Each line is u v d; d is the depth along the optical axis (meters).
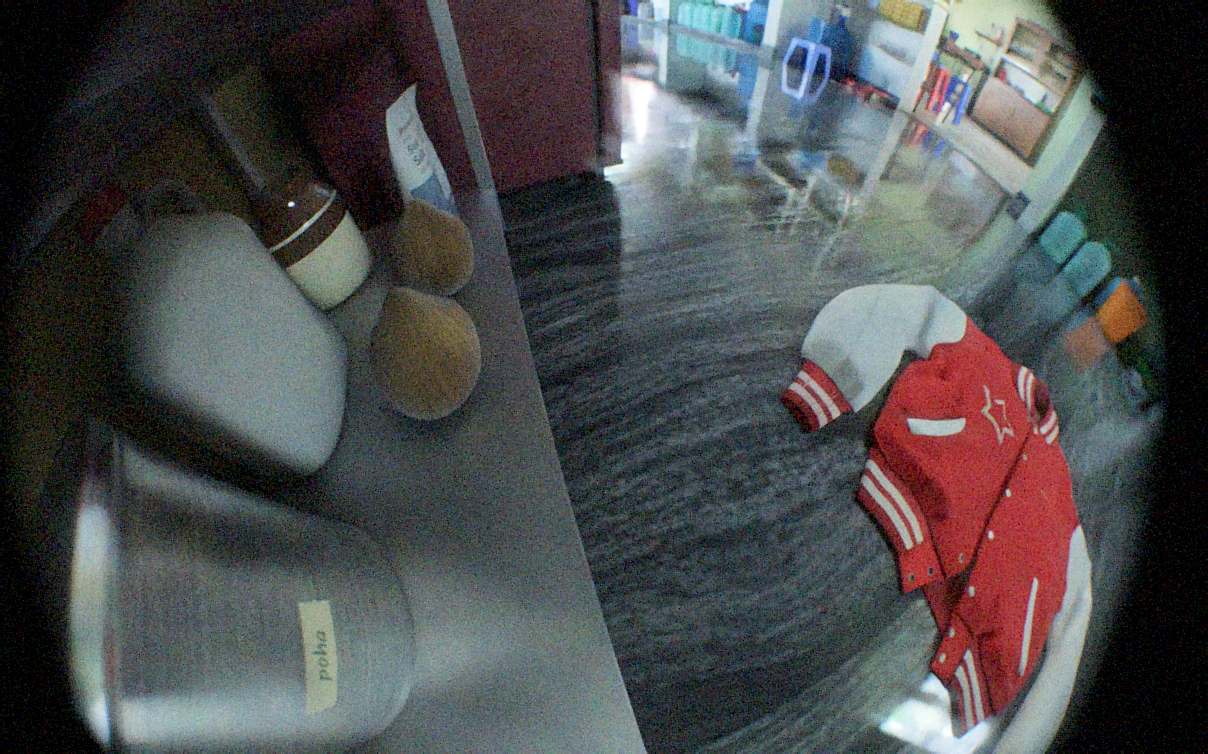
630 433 0.391
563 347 0.460
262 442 0.198
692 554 0.318
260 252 0.201
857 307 0.408
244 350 0.172
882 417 0.345
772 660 0.250
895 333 0.385
